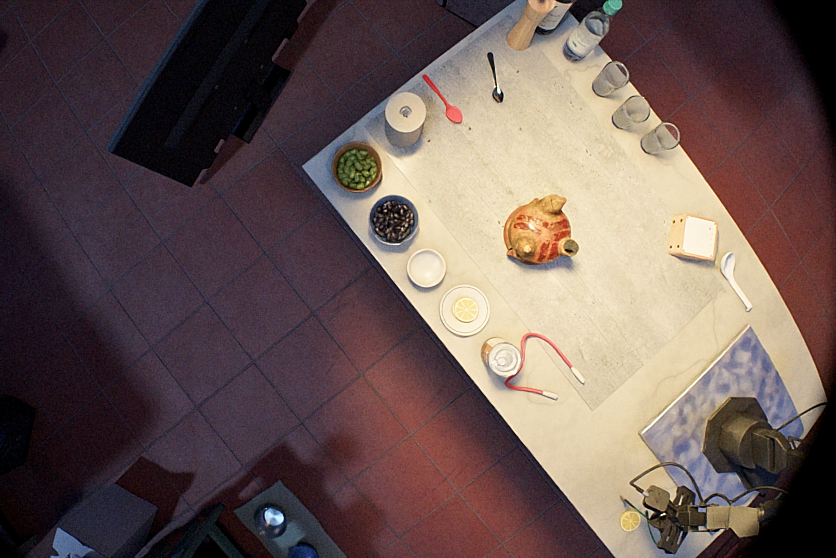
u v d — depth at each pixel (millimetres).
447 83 1001
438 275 970
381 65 1780
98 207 1777
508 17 1005
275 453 1731
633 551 958
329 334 1745
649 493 801
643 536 959
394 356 1738
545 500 1708
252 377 1743
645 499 795
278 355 1744
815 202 1732
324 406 1735
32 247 1775
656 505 781
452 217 990
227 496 1727
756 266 978
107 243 1770
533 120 995
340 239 1757
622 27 1772
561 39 1004
